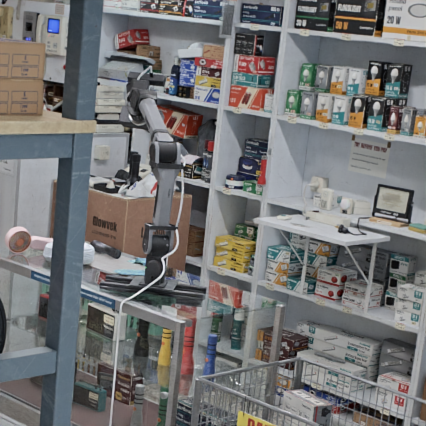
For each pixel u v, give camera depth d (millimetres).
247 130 5963
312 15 5399
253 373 5876
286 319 5991
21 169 5907
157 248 3841
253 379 5880
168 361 3999
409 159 5360
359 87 5354
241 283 6183
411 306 5202
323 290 5540
